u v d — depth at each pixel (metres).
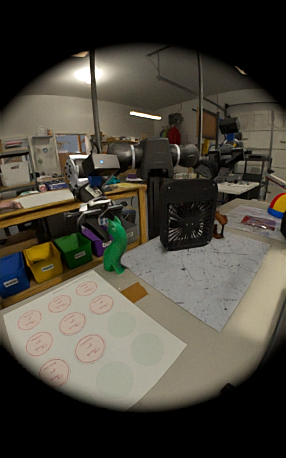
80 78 3.044
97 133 2.284
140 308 0.297
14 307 0.295
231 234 0.560
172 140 5.344
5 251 1.482
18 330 0.246
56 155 4.197
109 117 4.910
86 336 0.245
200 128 2.233
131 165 0.692
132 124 5.543
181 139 5.557
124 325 0.264
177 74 3.147
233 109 4.036
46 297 0.324
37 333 0.245
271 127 3.480
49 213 1.319
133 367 0.201
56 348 0.224
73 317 0.279
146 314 0.284
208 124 2.443
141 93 4.233
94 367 0.200
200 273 0.379
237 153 0.518
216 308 0.284
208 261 0.421
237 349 0.211
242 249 0.465
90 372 0.194
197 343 0.228
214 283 0.345
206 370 0.190
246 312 0.269
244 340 0.222
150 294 0.328
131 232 2.038
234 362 0.194
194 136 5.169
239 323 0.251
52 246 1.708
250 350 0.205
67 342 0.234
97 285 0.358
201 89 1.987
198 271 0.386
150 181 0.710
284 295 0.291
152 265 0.417
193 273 0.380
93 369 0.198
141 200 1.942
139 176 0.684
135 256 0.460
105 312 0.290
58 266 1.508
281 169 3.633
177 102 5.054
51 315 0.282
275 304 0.275
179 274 0.380
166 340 0.236
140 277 0.376
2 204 1.186
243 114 3.860
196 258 0.437
